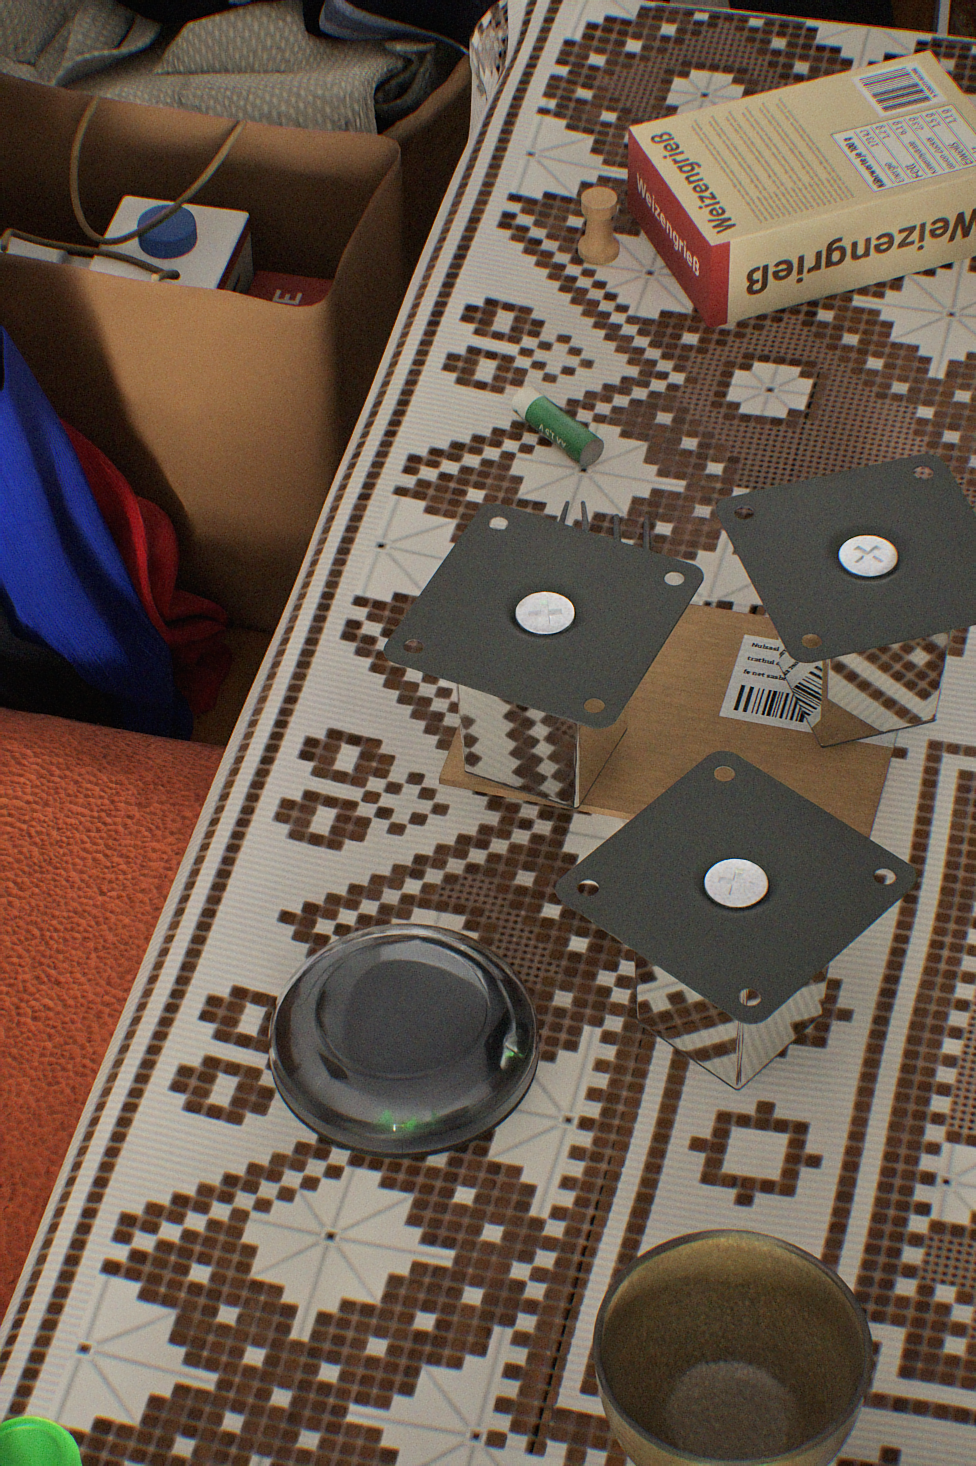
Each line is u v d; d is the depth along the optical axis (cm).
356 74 201.8
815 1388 124.6
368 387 194.1
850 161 168.9
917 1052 138.5
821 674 145.1
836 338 167.9
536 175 176.1
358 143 191.4
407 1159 135.2
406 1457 126.2
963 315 168.8
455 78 207.0
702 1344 126.3
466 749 146.5
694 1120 136.3
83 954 169.0
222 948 142.0
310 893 144.3
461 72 207.2
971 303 169.3
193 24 206.4
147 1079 138.2
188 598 193.9
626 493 160.6
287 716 151.5
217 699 196.3
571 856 145.8
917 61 174.3
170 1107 136.6
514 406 163.4
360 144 191.4
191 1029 139.2
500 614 142.6
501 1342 129.5
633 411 164.6
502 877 145.0
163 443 191.1
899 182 167.7
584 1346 129.3
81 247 190.6
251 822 146.6
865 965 141.4
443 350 167.0
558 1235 132.7
